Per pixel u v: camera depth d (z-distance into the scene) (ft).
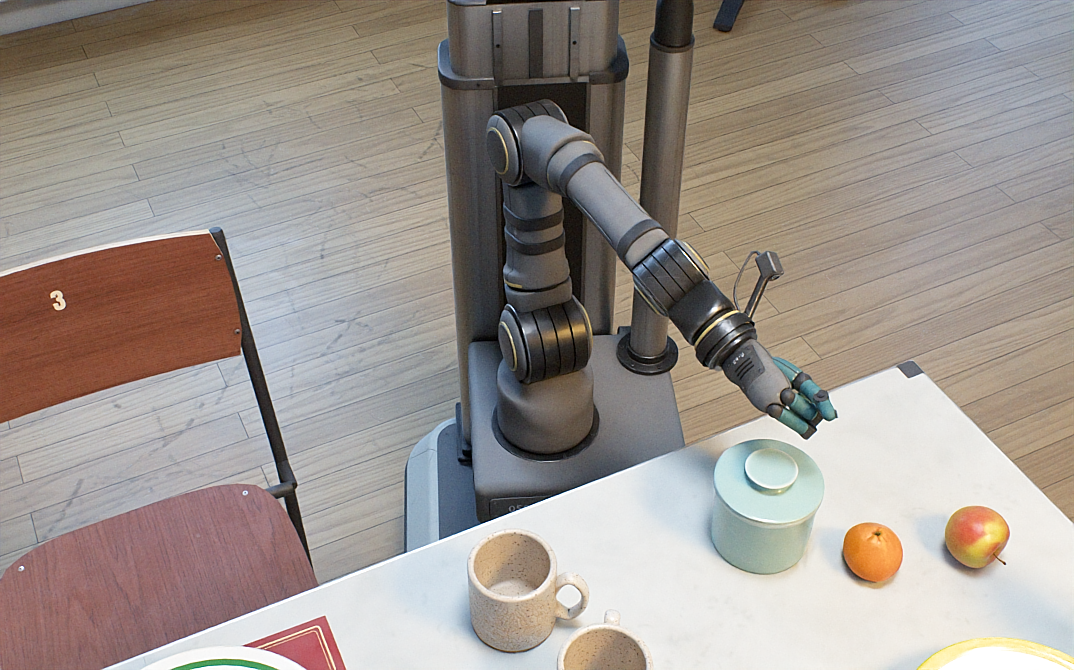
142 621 5.235
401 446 7.862
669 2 4.705
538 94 5.205
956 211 9.475
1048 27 11.346
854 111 10.429
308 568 5.406
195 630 5.201
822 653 3.984
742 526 4.062
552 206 5.013
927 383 4.821
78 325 5.133
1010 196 9.598
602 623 3.739
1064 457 7.745
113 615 5.256
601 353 6.051
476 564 3.965
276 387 8.236
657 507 4.406
